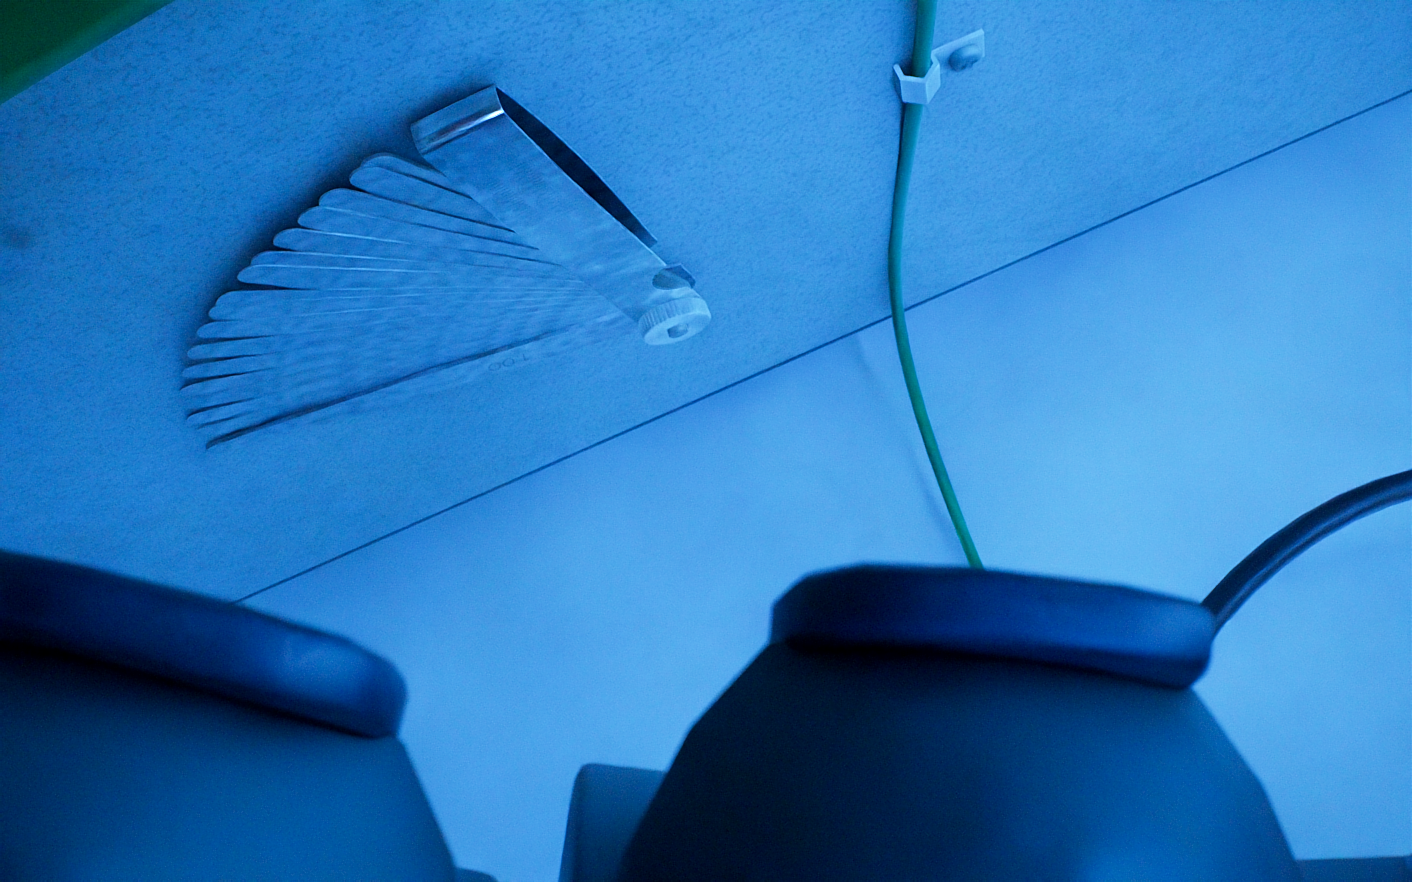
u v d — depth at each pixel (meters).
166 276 0.227
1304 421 0.376
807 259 0.315
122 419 0.264
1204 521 0.374
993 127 0.290
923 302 0.368
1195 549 0.372
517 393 0.323
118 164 0.197
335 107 0.205
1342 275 0.384
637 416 0.363
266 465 0.307
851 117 0.265
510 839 0.383
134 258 0.219
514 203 0.228
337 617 0.409
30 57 0.128
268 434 0.289
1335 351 0.379
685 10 0.216
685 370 0.347
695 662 0.387
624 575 0.397
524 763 0.388
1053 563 0.378
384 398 0.291
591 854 0.067
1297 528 0.267
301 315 0.248
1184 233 0.395
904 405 0.396
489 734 0.392
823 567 0.388
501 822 0.385
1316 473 0.371
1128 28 0.272
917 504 0.388
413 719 0.397
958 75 0.265
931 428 0.371
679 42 0.223
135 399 0.259
